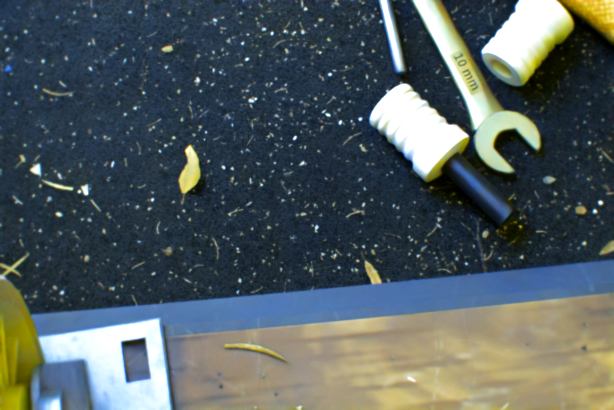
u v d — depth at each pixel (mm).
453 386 405
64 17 464
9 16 465
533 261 429
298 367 409
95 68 457
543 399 402
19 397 329
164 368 407
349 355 409
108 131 449
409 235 433
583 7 439
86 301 430
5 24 464
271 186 441
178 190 441
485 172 439
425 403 403
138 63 457
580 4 439
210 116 450
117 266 434
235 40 458
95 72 457
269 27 459
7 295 340
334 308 415
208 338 413
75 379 389
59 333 413
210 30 460
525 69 434
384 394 405
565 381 404
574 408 401
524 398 403
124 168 445
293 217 437
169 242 436
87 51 459
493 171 436
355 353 409
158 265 433
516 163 440
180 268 433
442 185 438
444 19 453
